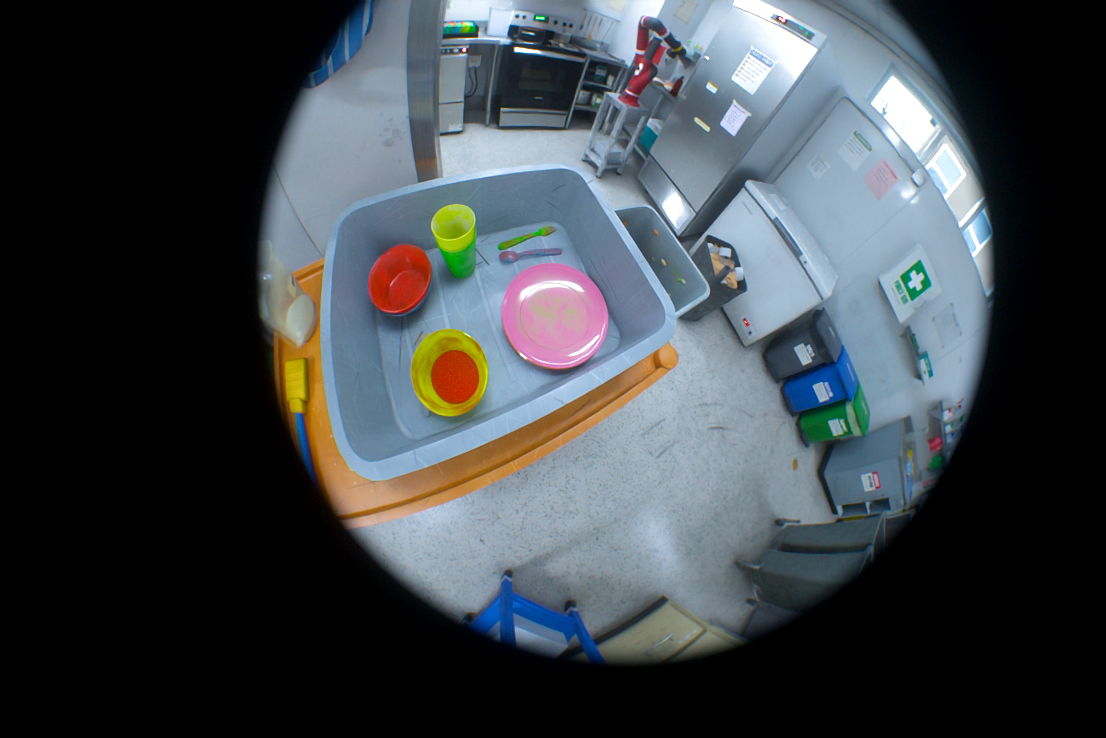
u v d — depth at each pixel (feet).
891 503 2.013
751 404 5.118
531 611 1.074
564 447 3.271
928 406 2.461
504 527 2.150
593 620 1.445
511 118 6.681
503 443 0.924
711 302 4.921
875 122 3.180
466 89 6.275
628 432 3.803
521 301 1.307
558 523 2.505
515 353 1.181
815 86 3.336
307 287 0.639
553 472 2.975
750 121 4.132
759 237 5.051
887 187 3.430
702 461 3.922
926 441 2.199
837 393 4.236
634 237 2.541
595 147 7.151
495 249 1.446
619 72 7.234
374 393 0.625
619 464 3.422
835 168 4.518
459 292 1.202
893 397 3.568
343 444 0.307
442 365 0.950
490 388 1.028
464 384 0.959
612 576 2.141
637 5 5.825
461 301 1.183
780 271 4.768
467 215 1.103
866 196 3.987
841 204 4.629
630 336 1.384
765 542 3.029
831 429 4.315
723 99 4.449
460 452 0.540
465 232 1.189
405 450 0.493
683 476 3.634
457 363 0.994
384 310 0.787
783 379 6.035
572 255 1.677
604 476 3.220
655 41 4.510
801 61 2.787
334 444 0.417
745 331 5.788
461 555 1.542
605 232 1.434
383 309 0.786
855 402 3.828
